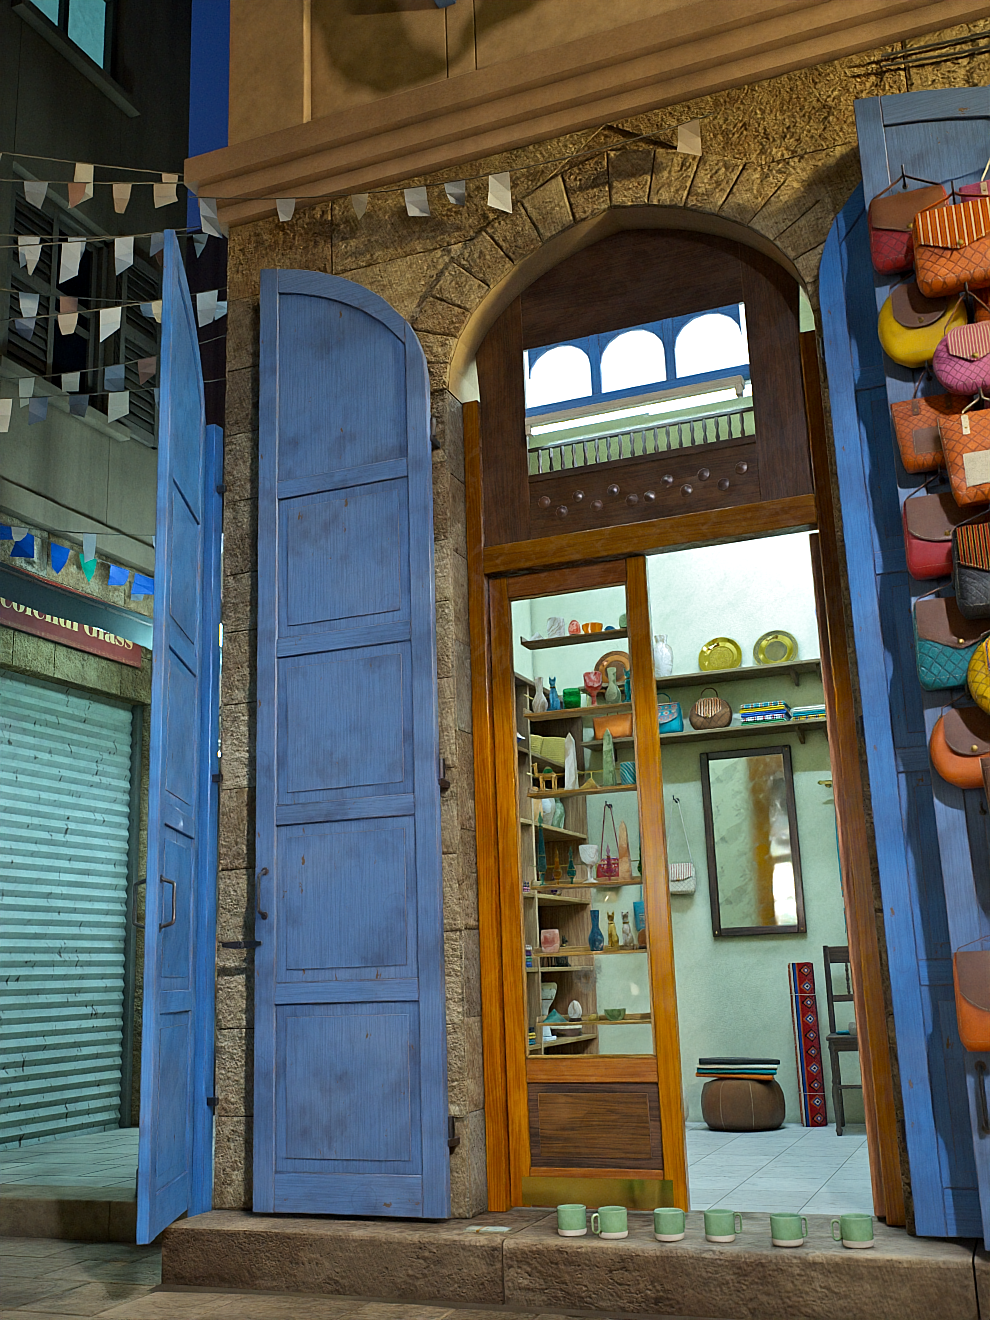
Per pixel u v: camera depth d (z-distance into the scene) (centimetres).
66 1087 765.5
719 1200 455.7
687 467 481.1
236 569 528.3
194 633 511.7
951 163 416.5
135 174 927.4
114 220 897.2
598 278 511.7
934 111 421.1
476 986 464.8
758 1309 369.9
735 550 746.3
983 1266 351.3
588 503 493.3
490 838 477.6
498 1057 459.4
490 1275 400.6
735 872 707.3
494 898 472.3
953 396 392.4
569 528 494.1
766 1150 574.9
